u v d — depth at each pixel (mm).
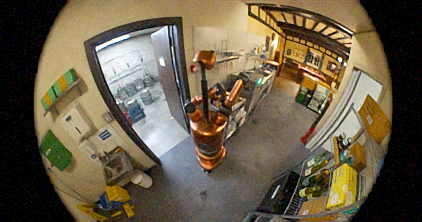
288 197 854
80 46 218
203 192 1194
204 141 938
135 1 391
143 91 2785
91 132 514
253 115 2555
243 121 2134
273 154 1649
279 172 1334
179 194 1136
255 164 1540
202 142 953
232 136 2068
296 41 5263
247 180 1323
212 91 925
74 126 286
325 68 4378
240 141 1961
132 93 3401
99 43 399
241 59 2074
